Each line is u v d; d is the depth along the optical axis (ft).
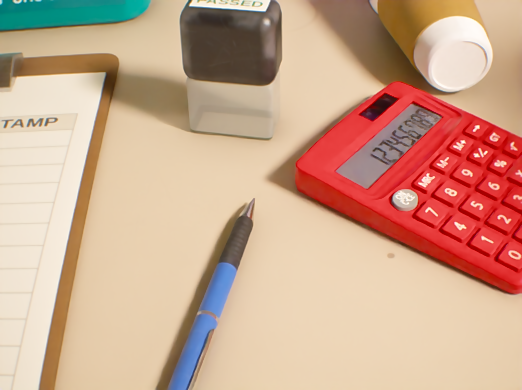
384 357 1.147
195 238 1.338
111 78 1.687
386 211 1.309
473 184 1.361
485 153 1.414
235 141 1.533
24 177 1.434
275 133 1.550
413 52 1.606
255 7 1.390
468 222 1.285
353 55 1.761
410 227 1.287
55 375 1.118
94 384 1.116
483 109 1.604
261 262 1.294
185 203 1.403
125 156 1.505
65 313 1.202
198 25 1.393
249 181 1.444
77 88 1.649
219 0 1.412
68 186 1.413
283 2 1.953
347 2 1.950
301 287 1.253
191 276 1.273
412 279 1.260
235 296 1.241
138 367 1.139
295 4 1.944
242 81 1.451
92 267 1.290
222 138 1.540
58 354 1.144
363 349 1.159
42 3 1.814
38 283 1.237
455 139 1.451
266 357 1.151
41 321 1.179
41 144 1.507
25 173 1.442
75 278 1.272
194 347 1.125
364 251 1.309
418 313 1.207
